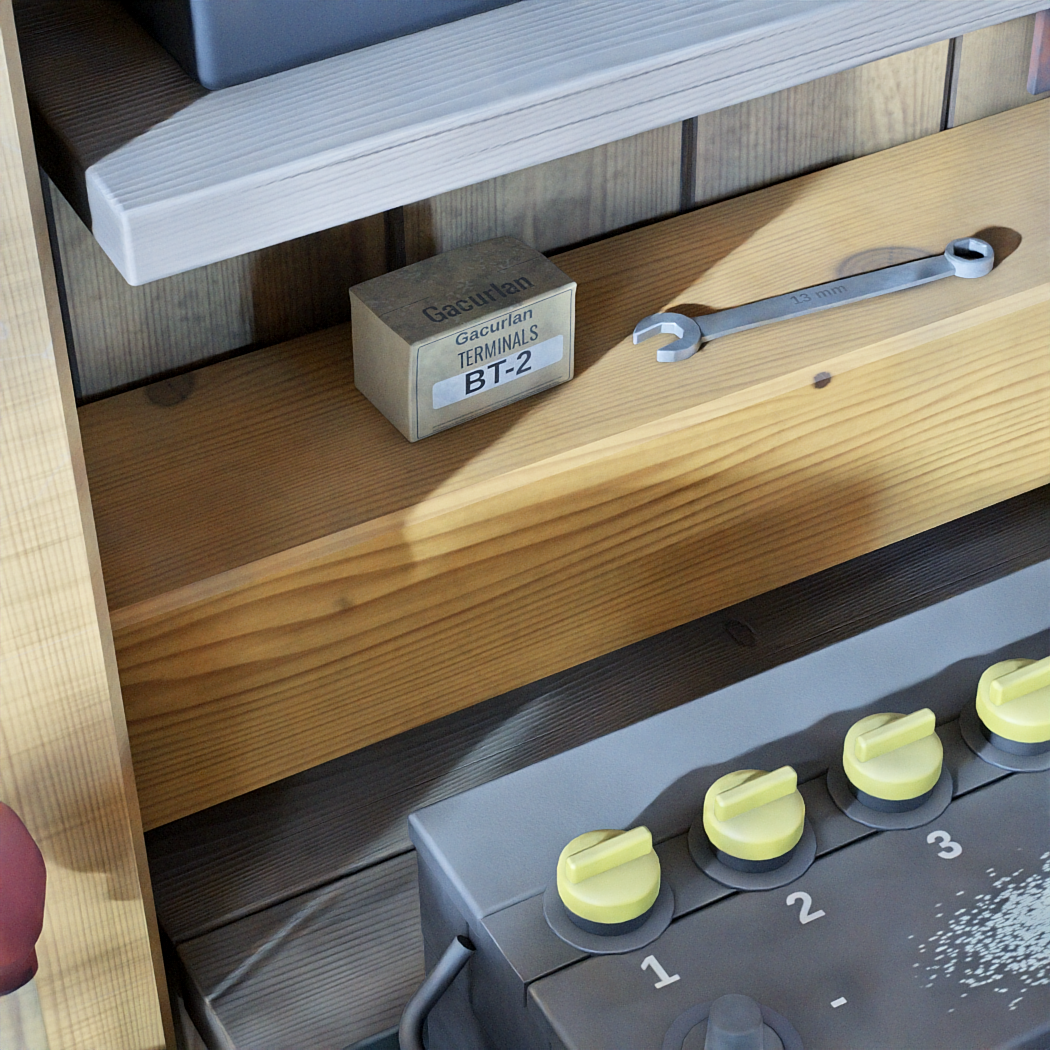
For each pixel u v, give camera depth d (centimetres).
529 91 81.2
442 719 115.0
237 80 81.0
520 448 104.2
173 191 77.0
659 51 83.0
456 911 85.7
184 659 99.5
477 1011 87.3
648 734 89.4
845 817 86.3
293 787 111.9
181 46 80.8
